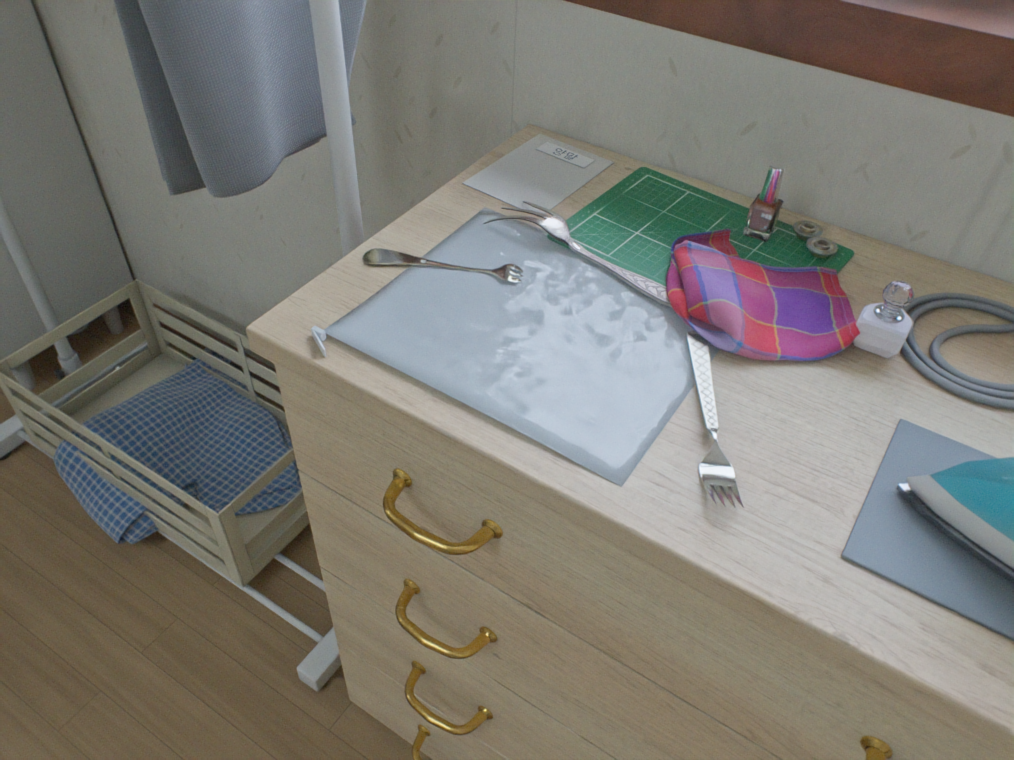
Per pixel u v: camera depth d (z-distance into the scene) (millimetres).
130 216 1653
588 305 718
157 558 1451
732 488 569
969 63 680
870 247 794
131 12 741
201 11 692
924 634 501
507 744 960
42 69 1447
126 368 1686
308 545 1478
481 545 676
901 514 562
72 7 1348
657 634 642
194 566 1441
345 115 794
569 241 771
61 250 1620
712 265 723
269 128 809
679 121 862
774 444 608
